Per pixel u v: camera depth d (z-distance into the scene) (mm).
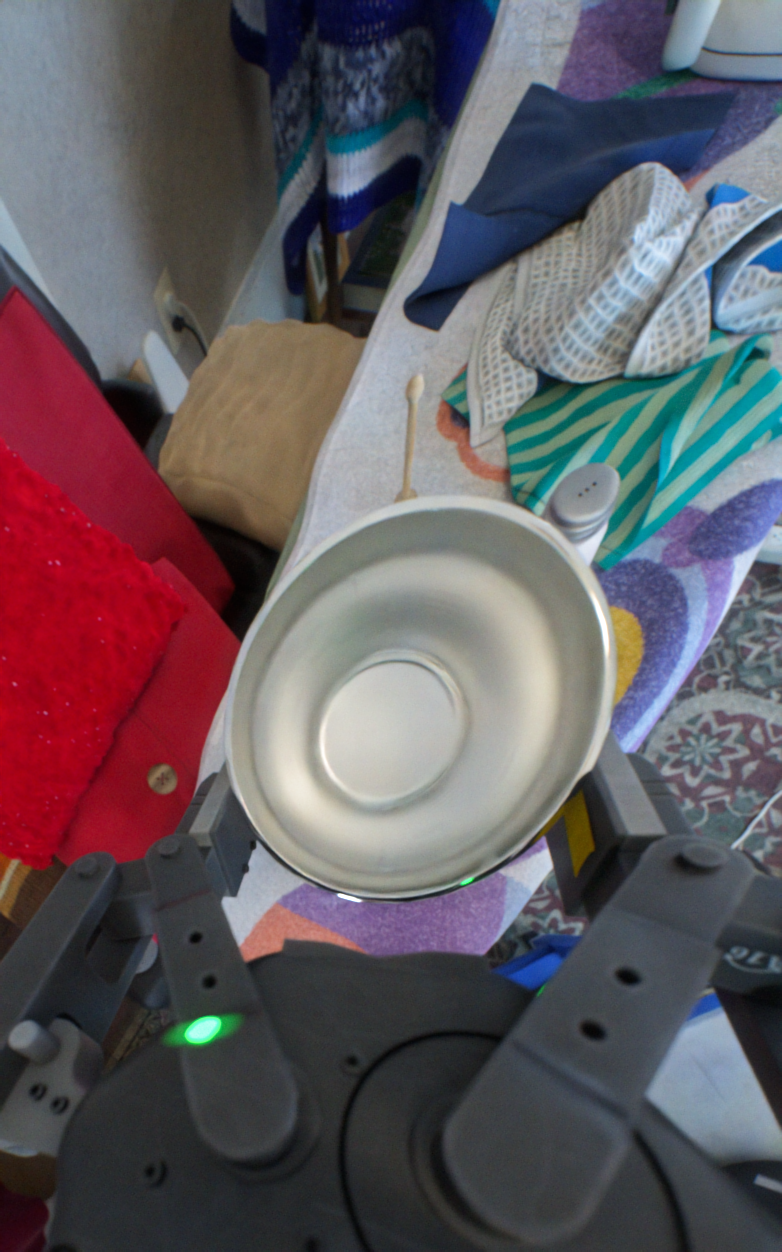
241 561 687
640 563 337
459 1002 56
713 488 322
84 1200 50
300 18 697
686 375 304
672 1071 388
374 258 1035
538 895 1117
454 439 383
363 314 1090
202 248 1048
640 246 283
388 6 632
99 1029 89
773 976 61
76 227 861
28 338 444
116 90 804
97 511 524
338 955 66
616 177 327
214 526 686
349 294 1078
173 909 70
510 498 368
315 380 552
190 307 1097
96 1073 76
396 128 742
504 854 90
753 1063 63
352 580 86
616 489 254
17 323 439
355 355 541
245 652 87
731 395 294
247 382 585
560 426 351
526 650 89
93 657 430
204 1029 52
